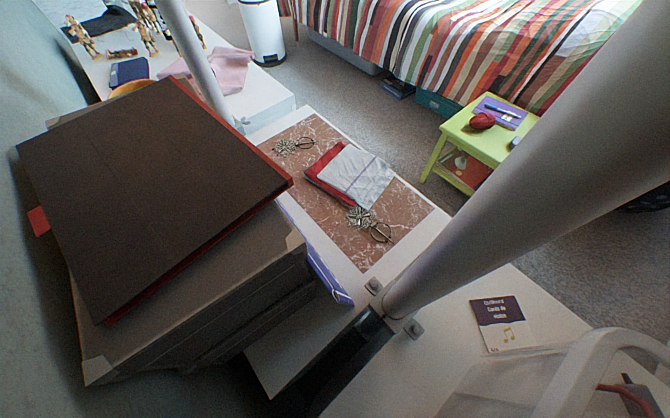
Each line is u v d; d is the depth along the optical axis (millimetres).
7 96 396
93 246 230
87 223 243
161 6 429
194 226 239
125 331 205
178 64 882
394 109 1620
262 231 251
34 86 525
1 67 445
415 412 379
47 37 984
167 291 221
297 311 459
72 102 699
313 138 695
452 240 171
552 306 454
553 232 114
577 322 439
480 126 937
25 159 290
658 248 1090
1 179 267
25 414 155
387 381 400
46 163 286
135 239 233
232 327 310
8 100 390
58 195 262
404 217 557
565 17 920
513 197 114
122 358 195
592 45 872
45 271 240
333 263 505
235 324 308
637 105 68
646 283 1013
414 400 387
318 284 484
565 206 99
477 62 1097
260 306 318
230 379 442
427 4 1229
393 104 1647
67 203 256
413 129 1518
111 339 202
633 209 1019
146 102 343
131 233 236
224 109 622
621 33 71
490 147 922
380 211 567
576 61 899
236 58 874
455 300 463
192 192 260
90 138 307
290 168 639
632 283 1014
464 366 409
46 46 866
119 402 219
